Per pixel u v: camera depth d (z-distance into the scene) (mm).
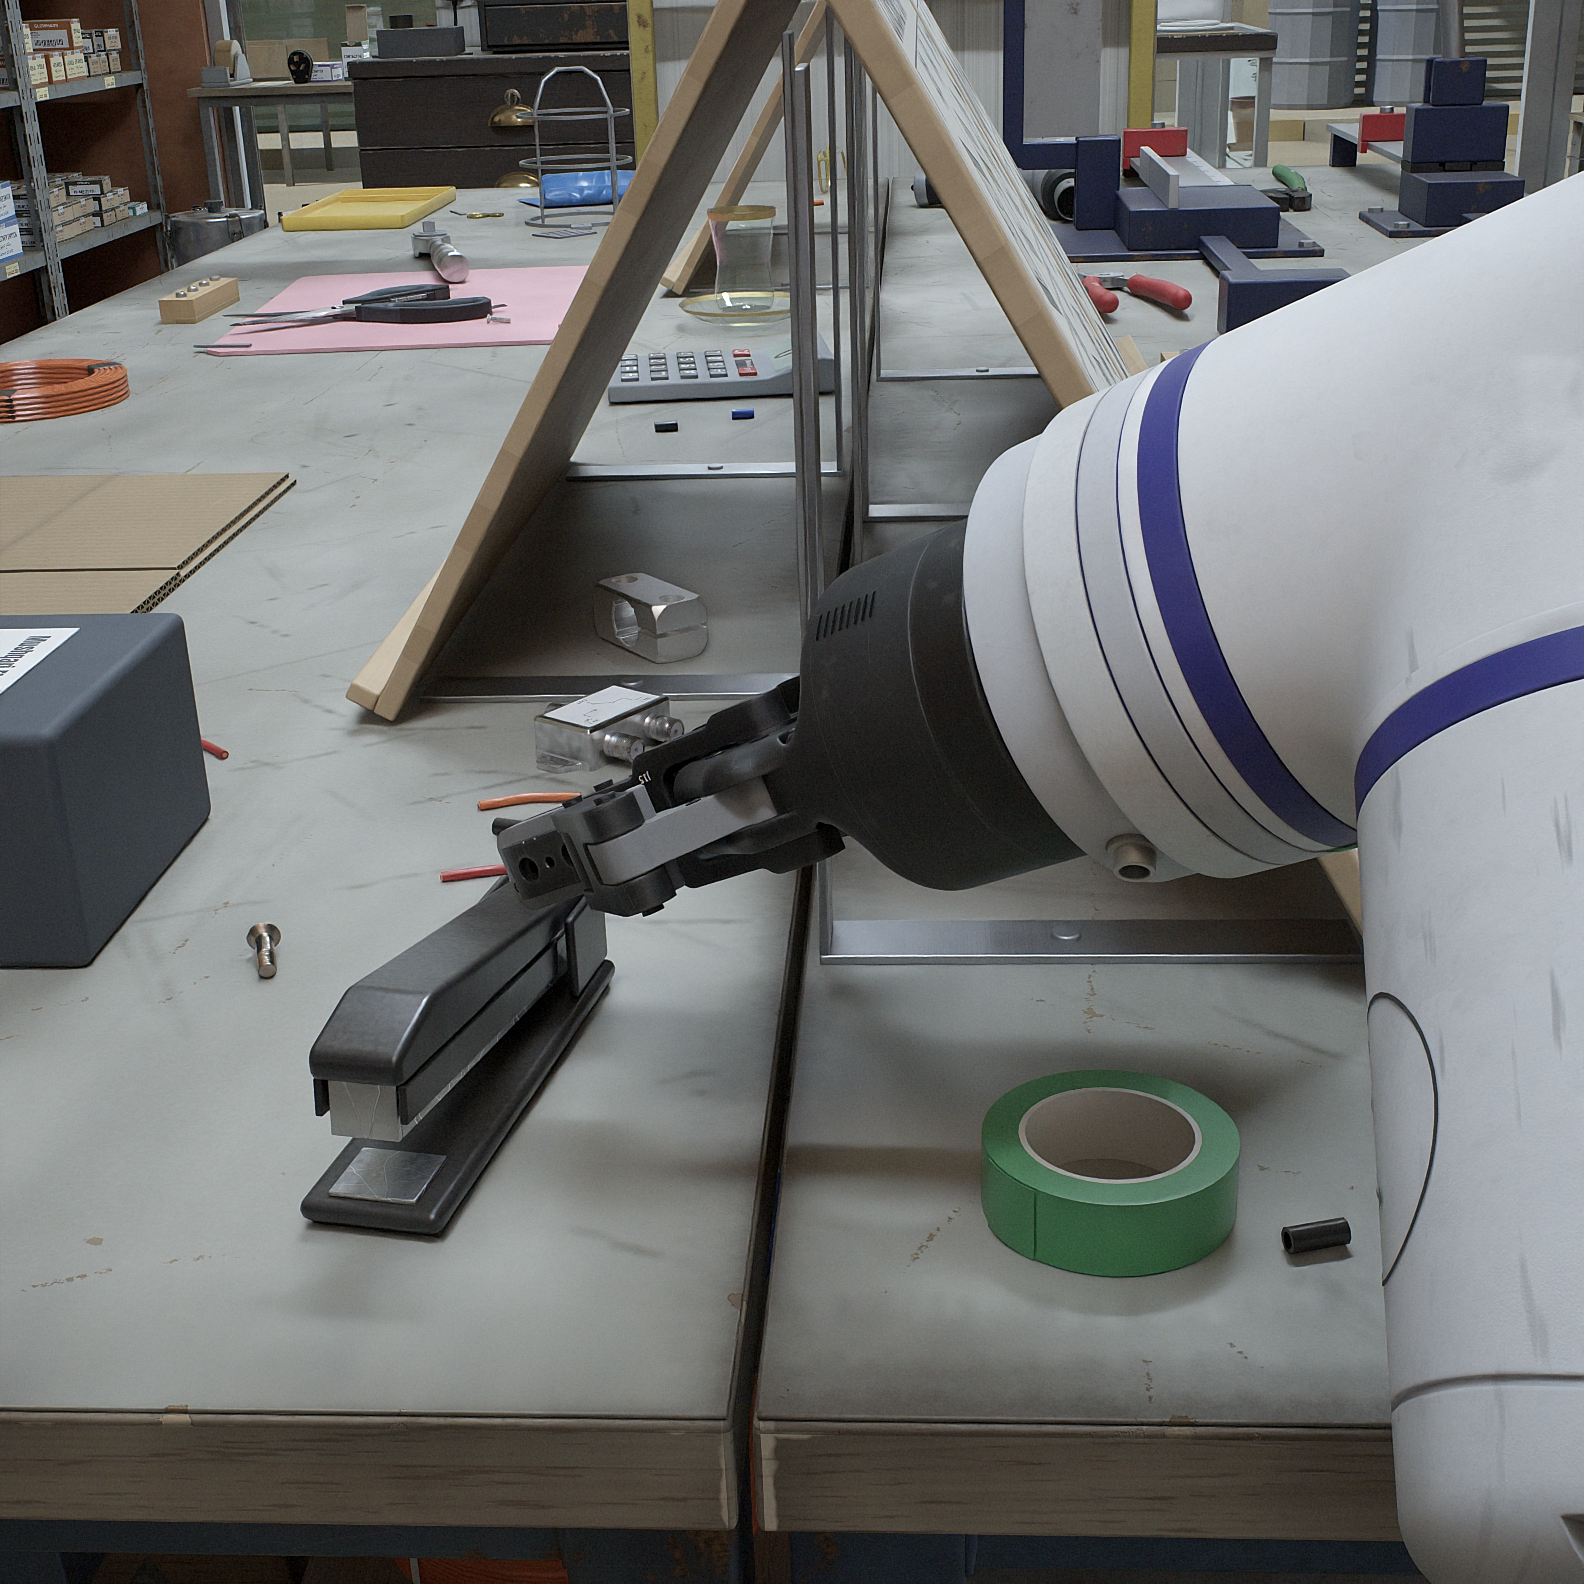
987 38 2747
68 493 1150
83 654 656
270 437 1304
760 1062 553
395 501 1139
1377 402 335
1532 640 298
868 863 671
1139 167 2215
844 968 602
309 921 644
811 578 561
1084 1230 456
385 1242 481
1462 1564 271
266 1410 427
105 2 5613
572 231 2204
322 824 716
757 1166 506
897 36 503
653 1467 426
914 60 529
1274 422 348
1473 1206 276
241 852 695
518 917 549
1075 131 2013
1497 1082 279
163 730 678
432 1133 510
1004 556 386
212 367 1538
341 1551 483
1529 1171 270
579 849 461
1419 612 320
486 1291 462
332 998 595
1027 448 405
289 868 682
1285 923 614
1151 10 2667
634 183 720
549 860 514
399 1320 453
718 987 594
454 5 4329
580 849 459
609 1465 426
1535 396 314
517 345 1583
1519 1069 276
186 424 1349
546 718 761
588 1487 429
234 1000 596
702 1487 427
